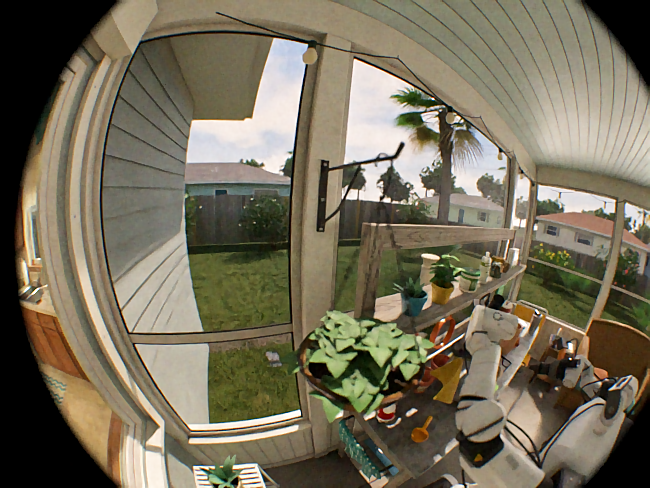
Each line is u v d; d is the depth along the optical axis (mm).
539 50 293
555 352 1166
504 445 147
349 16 415
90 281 230
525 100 702
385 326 481
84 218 201
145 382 360
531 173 1616
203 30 253
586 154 822
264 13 298
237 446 589
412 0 322
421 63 604
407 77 627
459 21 363
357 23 438
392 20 452
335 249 649
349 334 400
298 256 592
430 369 770
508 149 1164
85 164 169
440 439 476
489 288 825
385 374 316
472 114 838
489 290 809
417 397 706
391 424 575
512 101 774
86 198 197
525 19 188
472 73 676
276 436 653
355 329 410
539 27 180
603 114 310
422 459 403
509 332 357
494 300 419
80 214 189
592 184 1082
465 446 177
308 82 473
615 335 658
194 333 474
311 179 526
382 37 496
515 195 1350
